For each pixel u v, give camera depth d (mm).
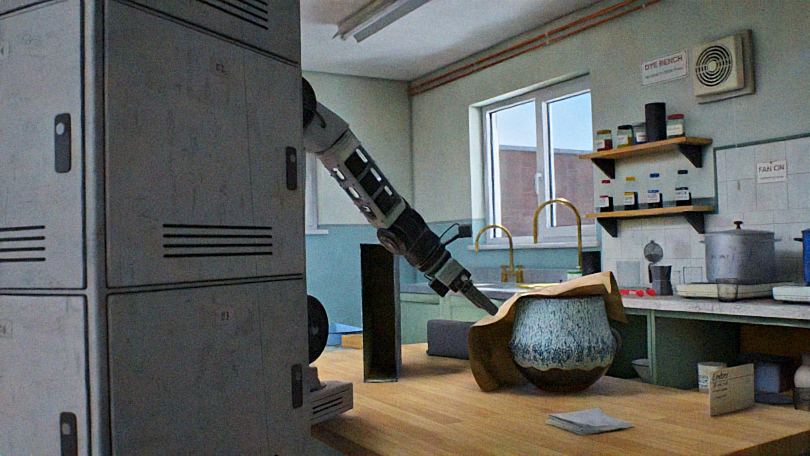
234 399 869
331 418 1260
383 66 5329
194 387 808
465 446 1056
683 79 3526
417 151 5748
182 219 801
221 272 857
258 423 908
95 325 696
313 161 5509
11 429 747
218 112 862
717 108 3360
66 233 710
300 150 1016
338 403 1220
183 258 800
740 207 3252
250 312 903
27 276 737
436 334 1947
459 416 1248
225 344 858
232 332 870
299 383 989
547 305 1394
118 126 723
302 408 997
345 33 4313
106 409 701
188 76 817
